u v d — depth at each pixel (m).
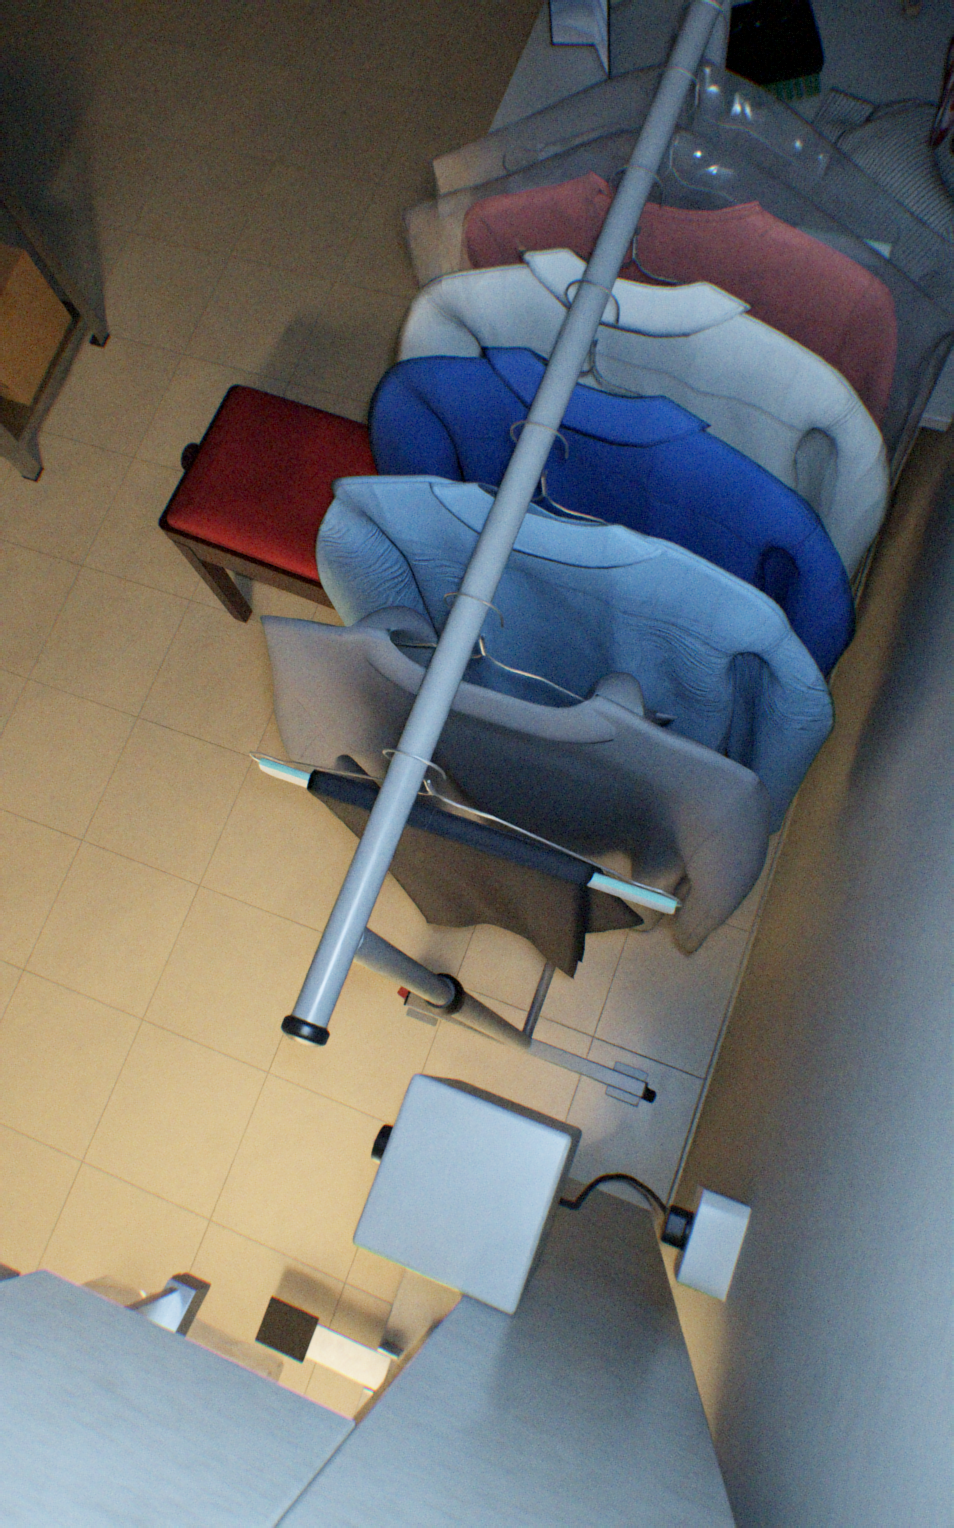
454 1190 0.841
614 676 0.933
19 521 2.804
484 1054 2.289
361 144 2.979
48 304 2.702
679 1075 2.225
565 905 1.063
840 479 1.131
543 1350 0.753
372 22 3.091
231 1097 2.337
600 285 0.852
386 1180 0.850
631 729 0.902
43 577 2.749
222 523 2.134
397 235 2.882
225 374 2.838
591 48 1.825
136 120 3.114
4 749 2.635
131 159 3.077
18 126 3.169
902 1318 0.509
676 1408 0.739
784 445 1.102
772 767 1.249
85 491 2.801
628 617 1.040
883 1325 0.534
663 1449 0.636
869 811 1.157
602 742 0.933
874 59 1.742
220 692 2.597
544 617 1.173
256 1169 2.290
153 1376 0.457
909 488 1.988
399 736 1.215
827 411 1.040
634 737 0.912
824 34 1.768
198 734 2.575
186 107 3.101
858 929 0.984
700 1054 2.231
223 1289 2.235
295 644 1.018
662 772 0.949
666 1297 1.185
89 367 2.904
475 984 2.331
